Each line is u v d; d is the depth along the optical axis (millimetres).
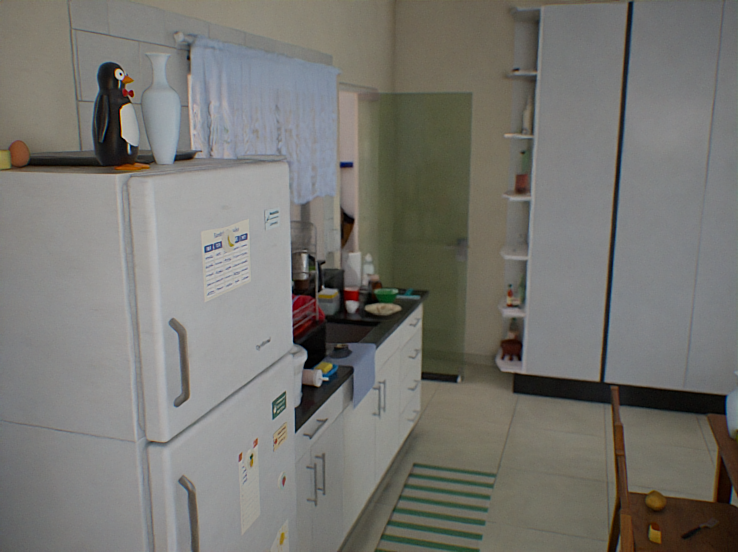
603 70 4276
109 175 1261
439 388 4996
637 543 2375
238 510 1658
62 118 1998
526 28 4893
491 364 5479
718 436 2485
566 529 3250
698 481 3689
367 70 4623
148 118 1519
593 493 3569
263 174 1669
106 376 1356
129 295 1315
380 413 3237
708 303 4362
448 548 3096
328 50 3932
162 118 1516
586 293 4578
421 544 3125
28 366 1412
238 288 1585
